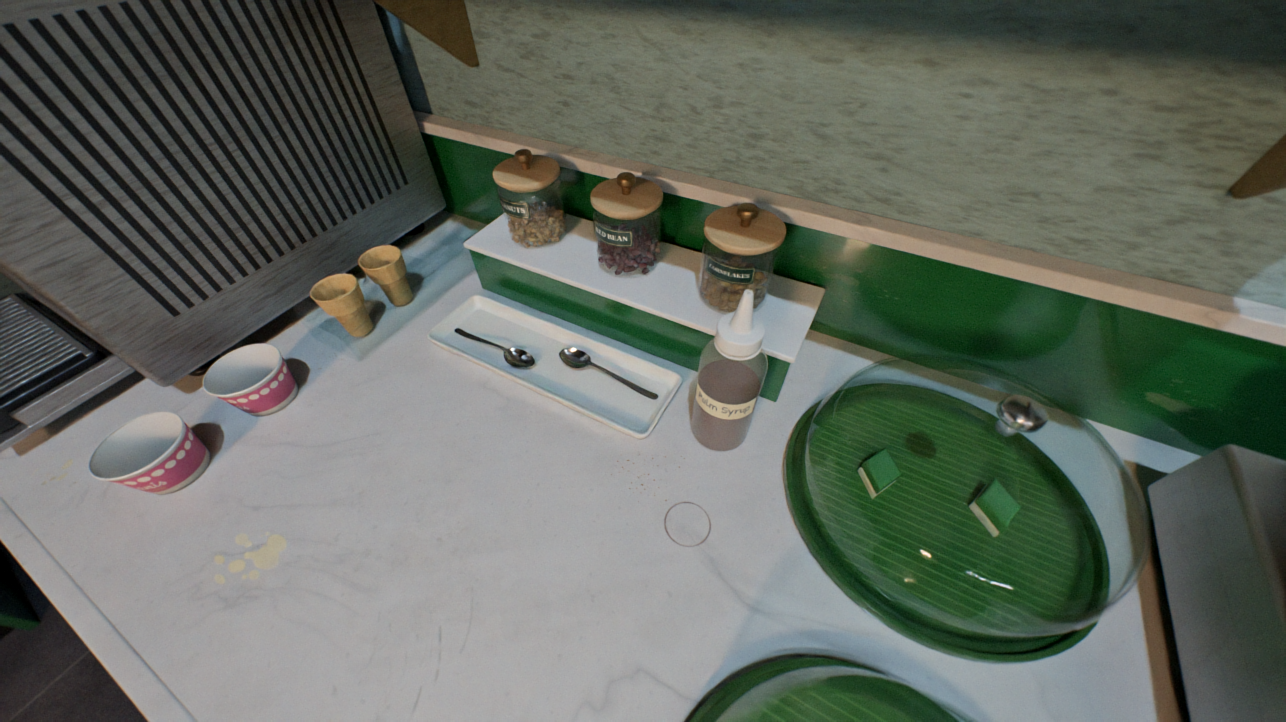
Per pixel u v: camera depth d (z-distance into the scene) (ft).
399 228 2.361
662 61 1.611
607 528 1.440
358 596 1.328
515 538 1.427
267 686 1.189
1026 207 1.375
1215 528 1.165
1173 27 1.020
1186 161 1.148
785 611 1.270
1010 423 1.085
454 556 1.396
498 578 1.350
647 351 1.923
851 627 1.240
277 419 1.758
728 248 1.454
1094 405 1.608
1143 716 1.099
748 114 1.588
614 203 1.636
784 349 1.561
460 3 1.818
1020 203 1.375
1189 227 1.227
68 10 1.238
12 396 1.728
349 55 1.872
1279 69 0.989
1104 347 1.467
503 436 1.678
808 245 1.736
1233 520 1.130
